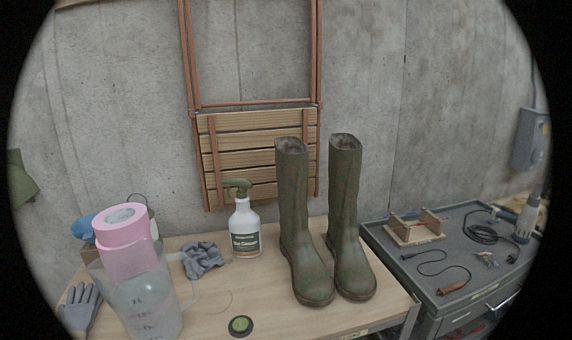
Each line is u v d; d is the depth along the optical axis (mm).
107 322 512
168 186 807
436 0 798
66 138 686
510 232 848
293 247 672
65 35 597
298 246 655
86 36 615
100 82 663
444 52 870
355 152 619
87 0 568
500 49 925
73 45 612
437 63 878
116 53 650
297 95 805
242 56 731
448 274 699
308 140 807
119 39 640
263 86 772
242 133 752
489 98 990
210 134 720
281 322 533
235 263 727
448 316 584
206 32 688
